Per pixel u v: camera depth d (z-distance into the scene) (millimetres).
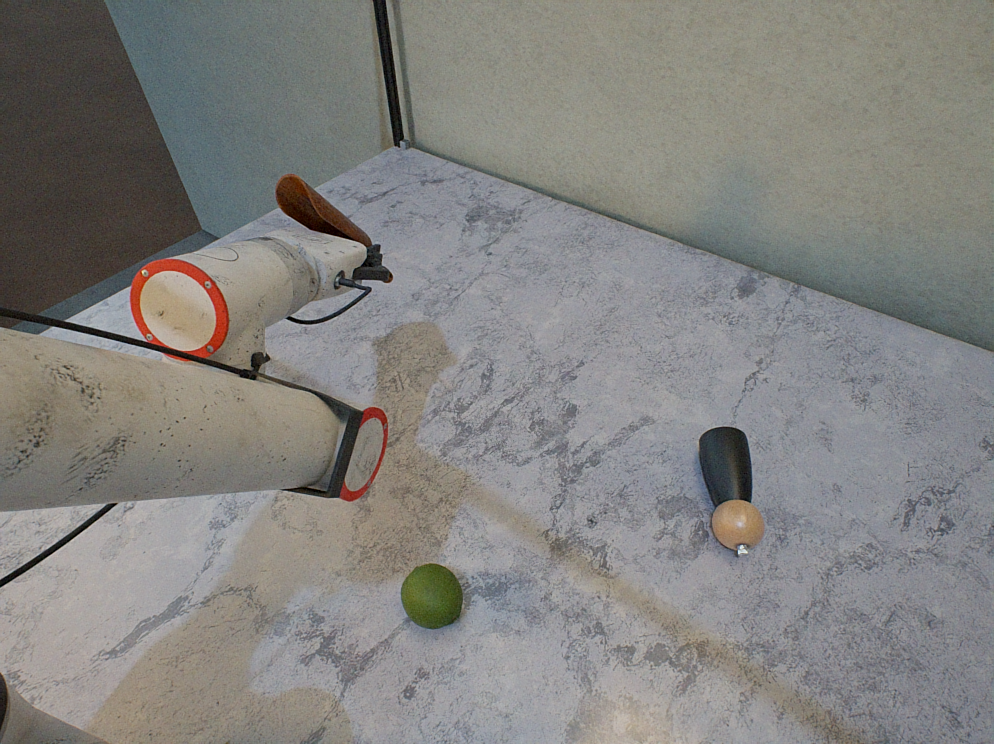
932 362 936
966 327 1004
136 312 464
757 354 954
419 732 592
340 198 1316
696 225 1192
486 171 1445
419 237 1204
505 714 601
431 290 1083
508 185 1345
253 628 665
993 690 612
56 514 771
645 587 690
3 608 687
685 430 849
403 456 825
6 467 226
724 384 910
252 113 1902
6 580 386
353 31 1443
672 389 905
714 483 742
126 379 281
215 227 2572
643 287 1079
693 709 602
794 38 913
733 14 943
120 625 670
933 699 606
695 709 602
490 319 1024
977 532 733
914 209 949
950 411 867
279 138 1893
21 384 229
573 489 784
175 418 302
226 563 720
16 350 236
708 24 972
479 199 1304
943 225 938
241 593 693
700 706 604
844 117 933
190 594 694
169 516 766
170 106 2194
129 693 622
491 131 1365
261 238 557
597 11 1066
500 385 916
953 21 797
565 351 966
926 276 995
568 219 1242
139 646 654
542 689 617
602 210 1307
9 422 223
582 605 677
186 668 637
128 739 593
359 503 774
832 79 914
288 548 732
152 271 451
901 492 774
